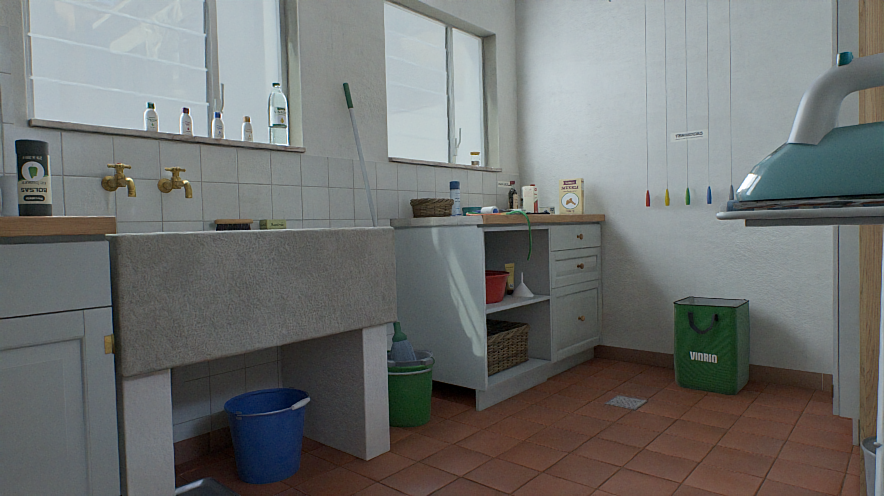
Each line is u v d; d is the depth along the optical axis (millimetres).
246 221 2156
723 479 1803
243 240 1591
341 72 2618
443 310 2638
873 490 1363
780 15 2743
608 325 3404
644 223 3231
